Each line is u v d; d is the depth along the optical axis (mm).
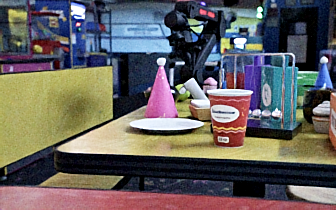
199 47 1735
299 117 1320
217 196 588
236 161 787
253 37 15187
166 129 1096
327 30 11656
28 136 1515
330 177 763
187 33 1738
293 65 1062
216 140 901
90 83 2057
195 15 1791
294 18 11838
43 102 1612
